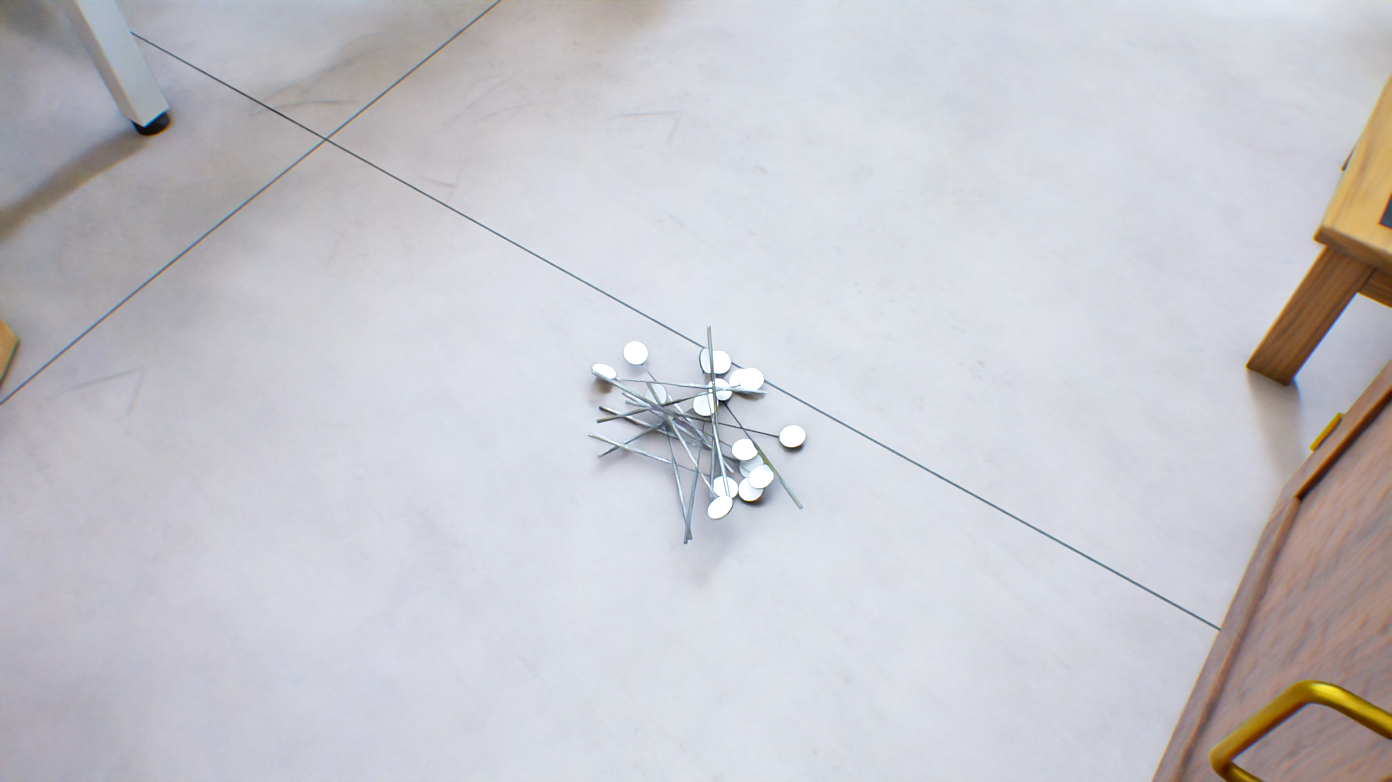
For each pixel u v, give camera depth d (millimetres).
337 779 904
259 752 918
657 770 904
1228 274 1195
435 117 1361
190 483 1068
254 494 1059
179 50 1445
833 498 1045
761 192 1280
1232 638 822
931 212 1256
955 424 1091
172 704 942
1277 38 1421
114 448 1092
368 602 993
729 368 1135
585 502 1047
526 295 1196
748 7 1475
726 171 1300
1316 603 667
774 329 1163
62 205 1287
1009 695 934
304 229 1257
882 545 1016
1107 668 946
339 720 932
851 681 943
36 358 1158
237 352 1158
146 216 1273
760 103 1367
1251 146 1307
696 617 978
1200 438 1077
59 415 1116
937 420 1094
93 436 1101
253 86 1400
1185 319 1161
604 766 906
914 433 1085
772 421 1096
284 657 965
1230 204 1254
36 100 1396
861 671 948
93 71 1425
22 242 1254
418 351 1155
